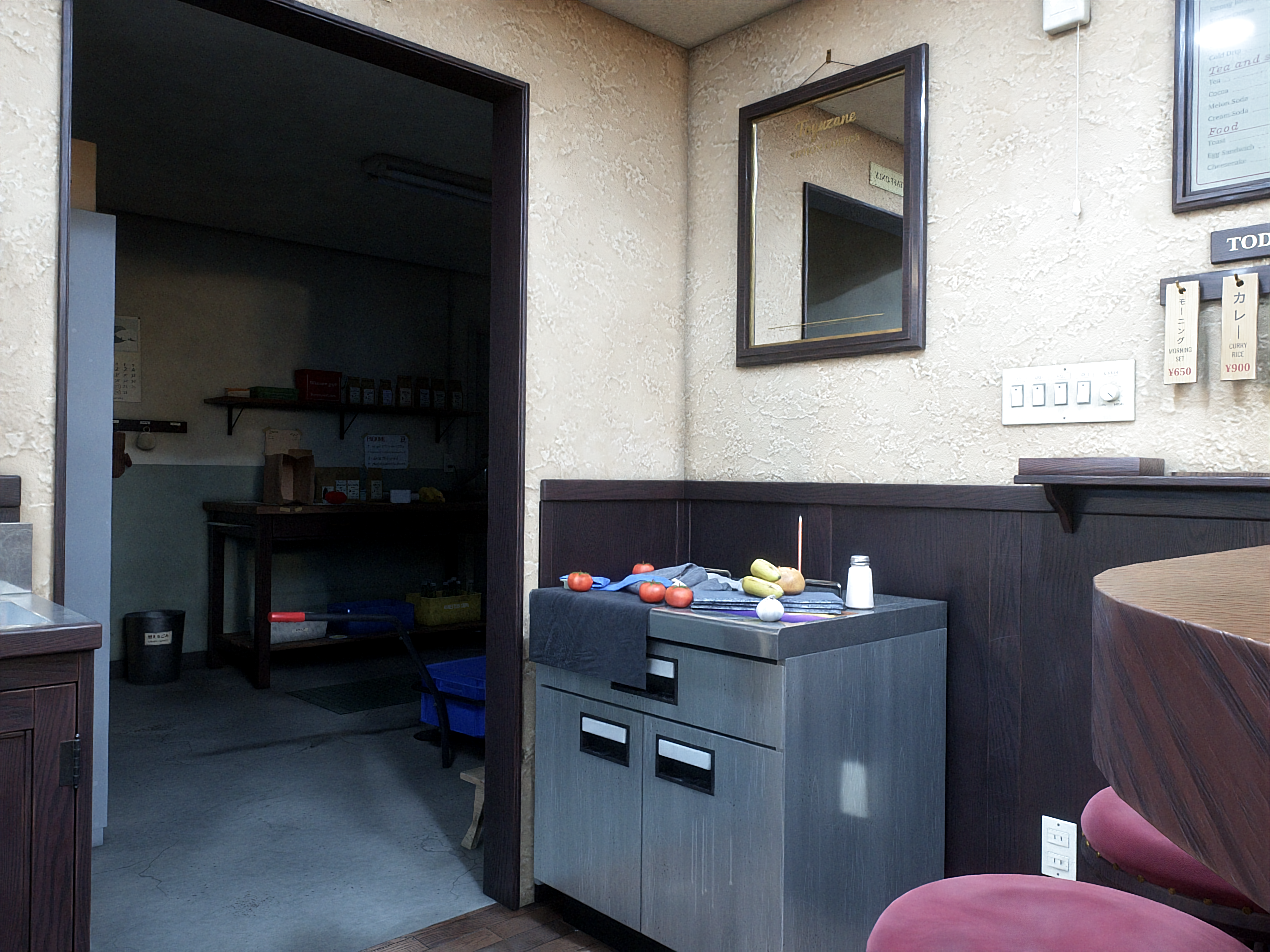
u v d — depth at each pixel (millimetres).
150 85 3338
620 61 2605
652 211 2690
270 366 5497
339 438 5784
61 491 1695
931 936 797
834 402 2402
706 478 2715
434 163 4143
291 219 5093
